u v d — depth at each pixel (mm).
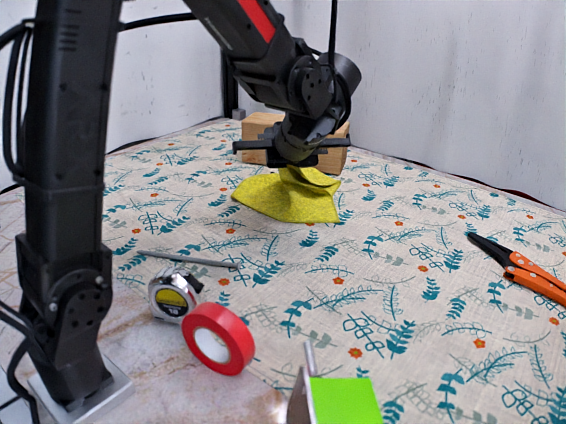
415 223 664
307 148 522
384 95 881
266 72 391
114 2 244
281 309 480
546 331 443
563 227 667
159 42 916
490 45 711
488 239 603
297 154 549
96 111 265
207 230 628
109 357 403
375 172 843
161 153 906
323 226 648
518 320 462
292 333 447
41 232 268
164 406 357
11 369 282
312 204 706
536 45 655
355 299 499
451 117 806
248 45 358
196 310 375
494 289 516
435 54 788
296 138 480
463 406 359
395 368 404
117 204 693
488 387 377
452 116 804
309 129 487
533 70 678
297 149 529
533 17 634
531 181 770
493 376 389
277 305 486
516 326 453
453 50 756
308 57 415
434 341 436
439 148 851
